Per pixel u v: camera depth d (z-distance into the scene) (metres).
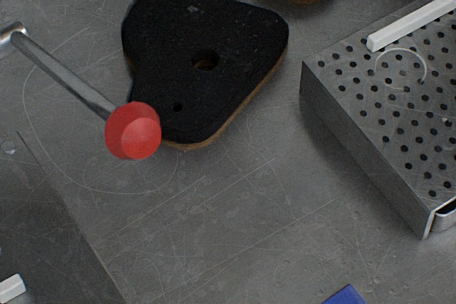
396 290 0.915
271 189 0.965
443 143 0.932
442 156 0.925
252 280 0.919
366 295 0.912
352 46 0.986
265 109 1.010
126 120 0.635
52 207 0.941
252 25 1.026
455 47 0.985
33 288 0.902
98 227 0.945
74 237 0.926
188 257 0.930
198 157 0.982
